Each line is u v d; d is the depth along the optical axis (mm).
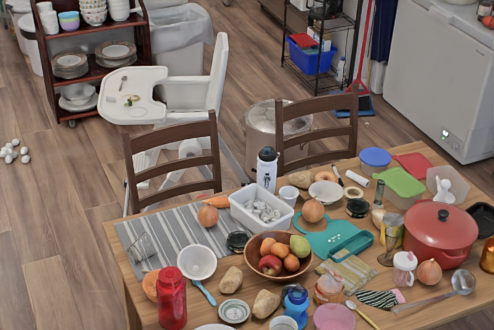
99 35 4353
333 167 2676
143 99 3069
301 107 2840
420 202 2337
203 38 4346
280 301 2109
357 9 4335
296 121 3696
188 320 2039
